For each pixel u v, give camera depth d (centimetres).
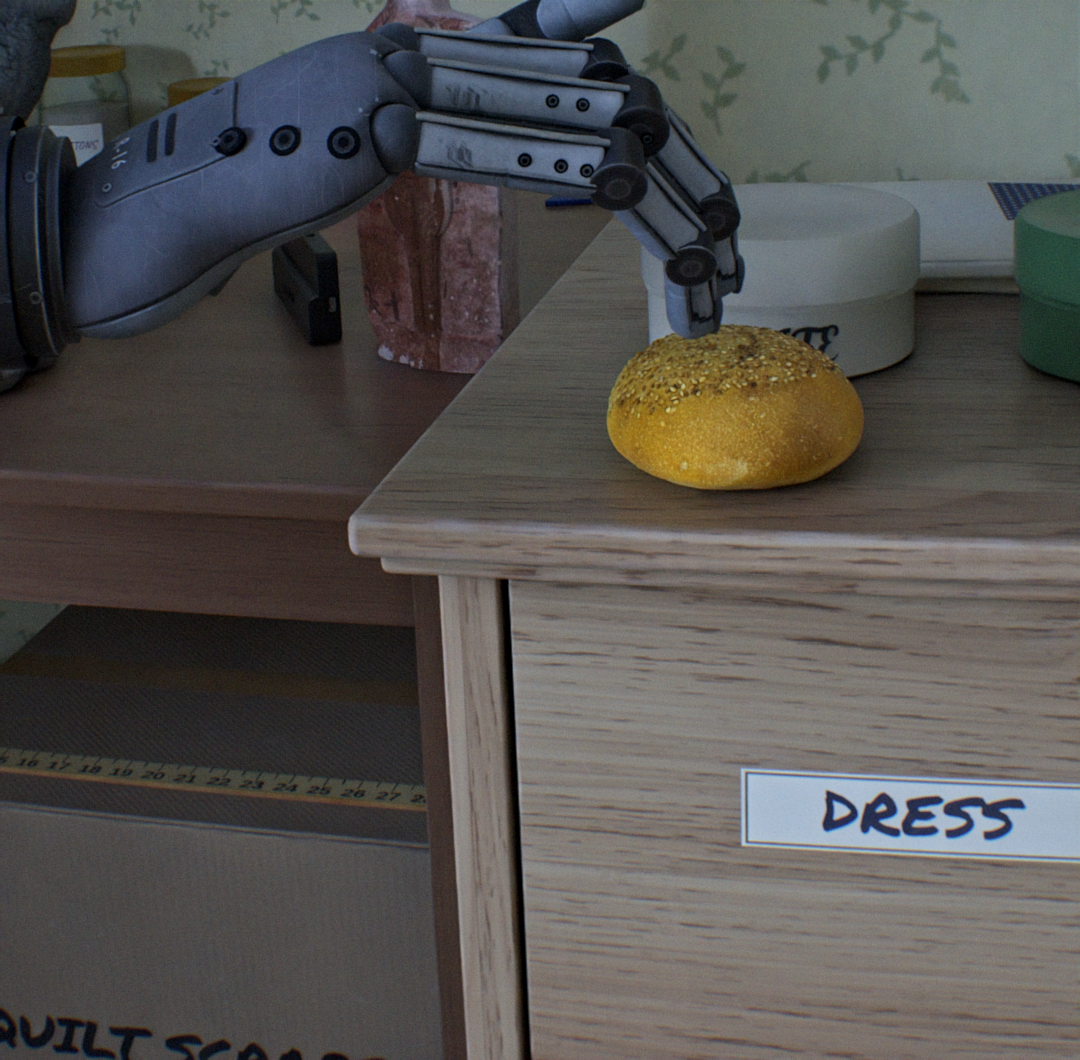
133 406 126.3
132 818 150.3
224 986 151.7
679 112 99.4
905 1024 61.9
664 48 98.8
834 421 60.3
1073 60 94.3
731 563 57.7
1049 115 95.1
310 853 147.1
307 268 140.0
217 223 53.5
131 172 54.4
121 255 53.6
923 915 60.9
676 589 60.4
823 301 68.9
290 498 111.8
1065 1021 60.6
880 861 60.9
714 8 97.8
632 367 62.9
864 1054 62.5
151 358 136.1
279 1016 151.2
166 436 120.4
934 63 95.9
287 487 111.8
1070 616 57.8
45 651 179.2
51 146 55.2
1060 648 58.0
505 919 64.3
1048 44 94.4
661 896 62.9
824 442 59.9
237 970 151.1
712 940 62.8
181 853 149.8
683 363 61.3
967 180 92.5
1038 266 68.5
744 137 98.9
